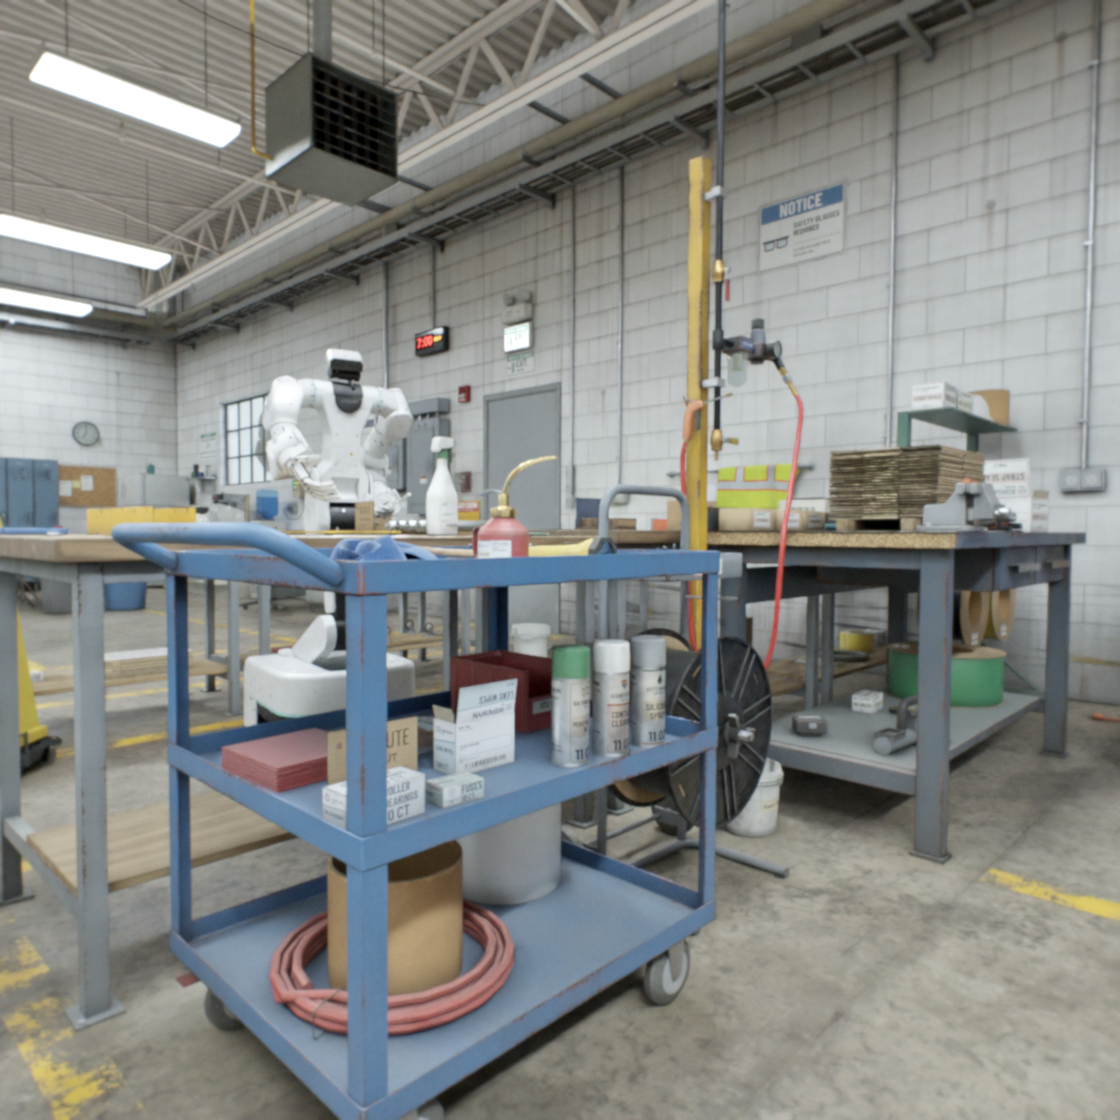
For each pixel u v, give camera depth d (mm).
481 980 1208
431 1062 1068
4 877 1847
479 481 7434
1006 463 2832
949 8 4281
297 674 2718
